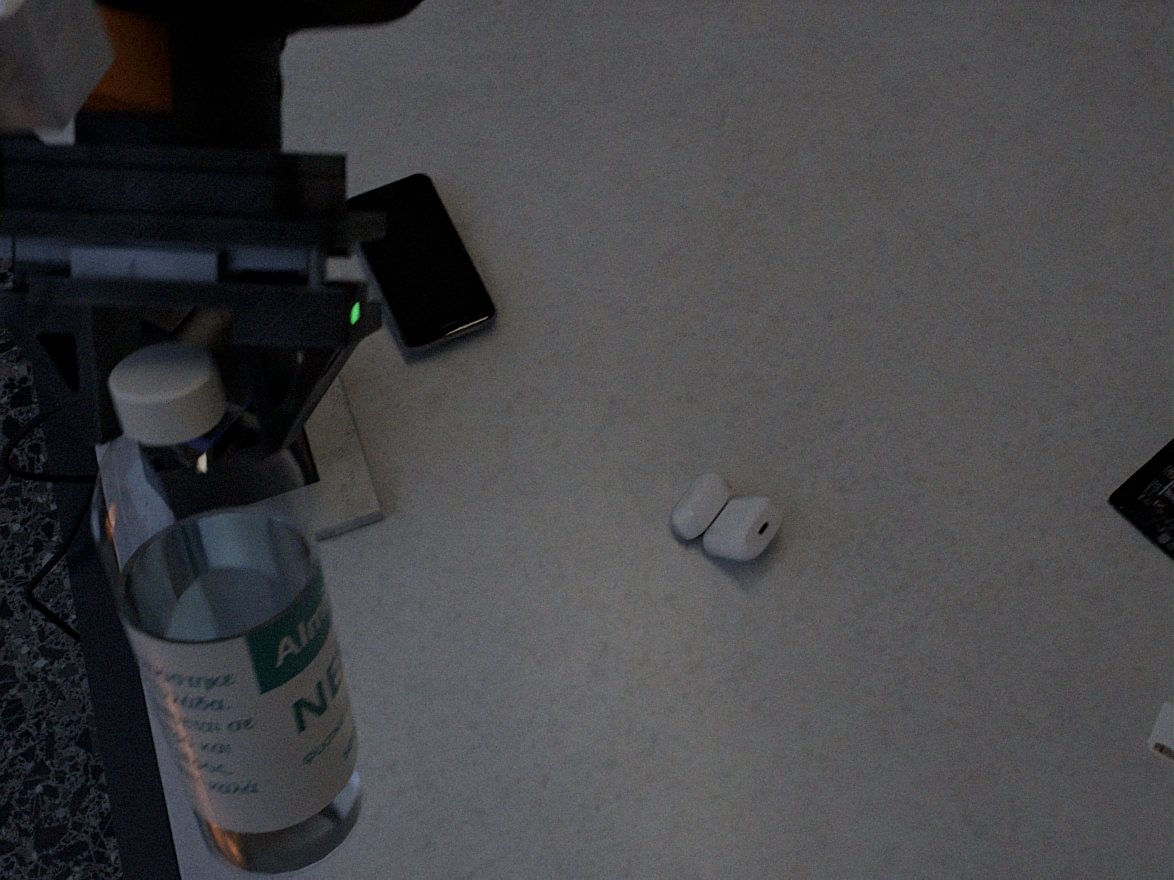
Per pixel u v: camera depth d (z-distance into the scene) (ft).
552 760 2.263
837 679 2.323
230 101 1.077
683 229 2.810
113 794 2.260
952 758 2.251
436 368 2.653
